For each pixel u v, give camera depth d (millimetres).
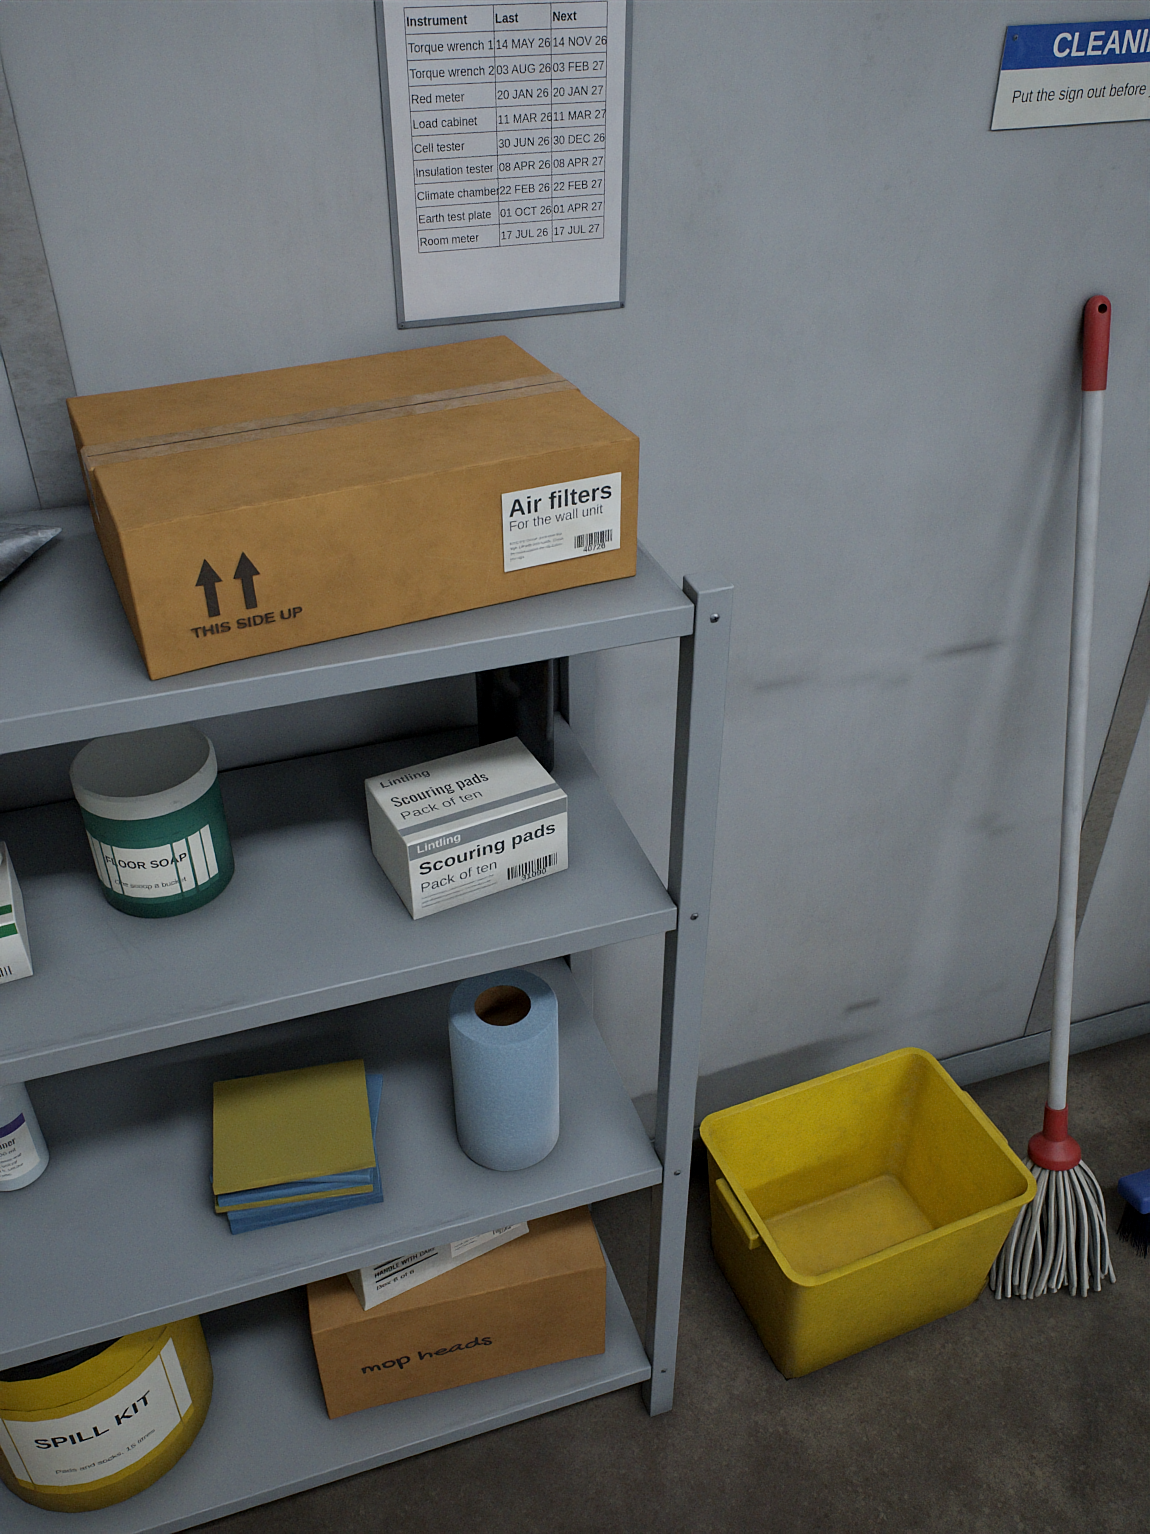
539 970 1709
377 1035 1619
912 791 1791
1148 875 2067
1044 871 1979
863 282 1350
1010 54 1262
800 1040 2018
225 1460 1596
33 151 1055
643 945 1791
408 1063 1582
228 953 1190
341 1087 1469
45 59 1024
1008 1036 2191
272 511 931
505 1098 1383
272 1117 1435
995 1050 2190
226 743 1412
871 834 1812
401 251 1186
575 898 1249
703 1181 2065
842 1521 1650
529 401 1085
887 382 1424
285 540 946
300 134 1110
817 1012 1993
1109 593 1703
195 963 1180
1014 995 2132
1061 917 1702
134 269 1127
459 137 1149
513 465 991
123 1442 1498
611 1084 1555
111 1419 1467
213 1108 1445
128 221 1105
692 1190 2052
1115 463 1586
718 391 1366
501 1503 1670
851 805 1768
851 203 1298
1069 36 1271
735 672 1579
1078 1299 1897
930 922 1960
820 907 1863
